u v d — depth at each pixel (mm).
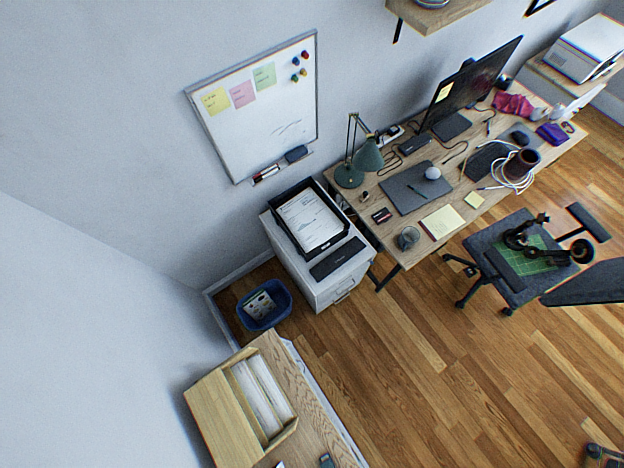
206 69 774
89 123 706
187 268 1546
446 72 1566
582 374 1803
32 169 710
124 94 703
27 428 439
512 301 1527
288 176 1433
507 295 1541
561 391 1769
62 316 643
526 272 1577
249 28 758
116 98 699
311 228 1357
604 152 2461
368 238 1961
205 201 1201
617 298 1042
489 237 1663
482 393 1770
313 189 1444
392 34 1092
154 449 656
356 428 1708
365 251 1401
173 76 738
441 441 1677
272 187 1424
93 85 650
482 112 1685
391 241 1377
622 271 1170
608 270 1261
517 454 1648
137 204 996
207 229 1370
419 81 1472
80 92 646
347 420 1724
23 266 627
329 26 899
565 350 1859
